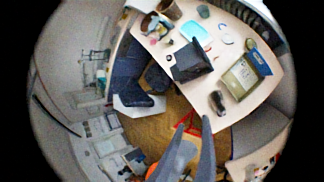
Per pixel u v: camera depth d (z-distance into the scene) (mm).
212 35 328
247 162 170
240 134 469
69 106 1603
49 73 504
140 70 1839
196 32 375
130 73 1720
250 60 202
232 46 271
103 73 1605
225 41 282
